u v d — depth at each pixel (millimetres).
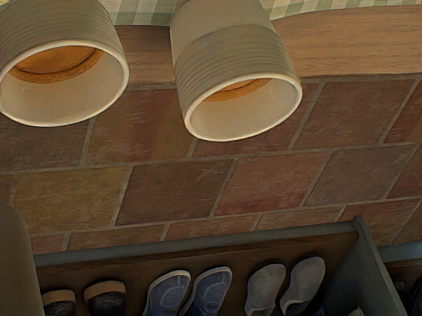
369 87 2163
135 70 535
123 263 2350
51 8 414
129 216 2296
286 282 2706
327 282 2790
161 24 508
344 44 573
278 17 531
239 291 2662
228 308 2729
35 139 1954
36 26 409
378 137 2348
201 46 473
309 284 2620
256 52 467
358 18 557
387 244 2851
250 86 519
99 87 455
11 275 107
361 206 2607
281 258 2576
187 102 474
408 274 2878
